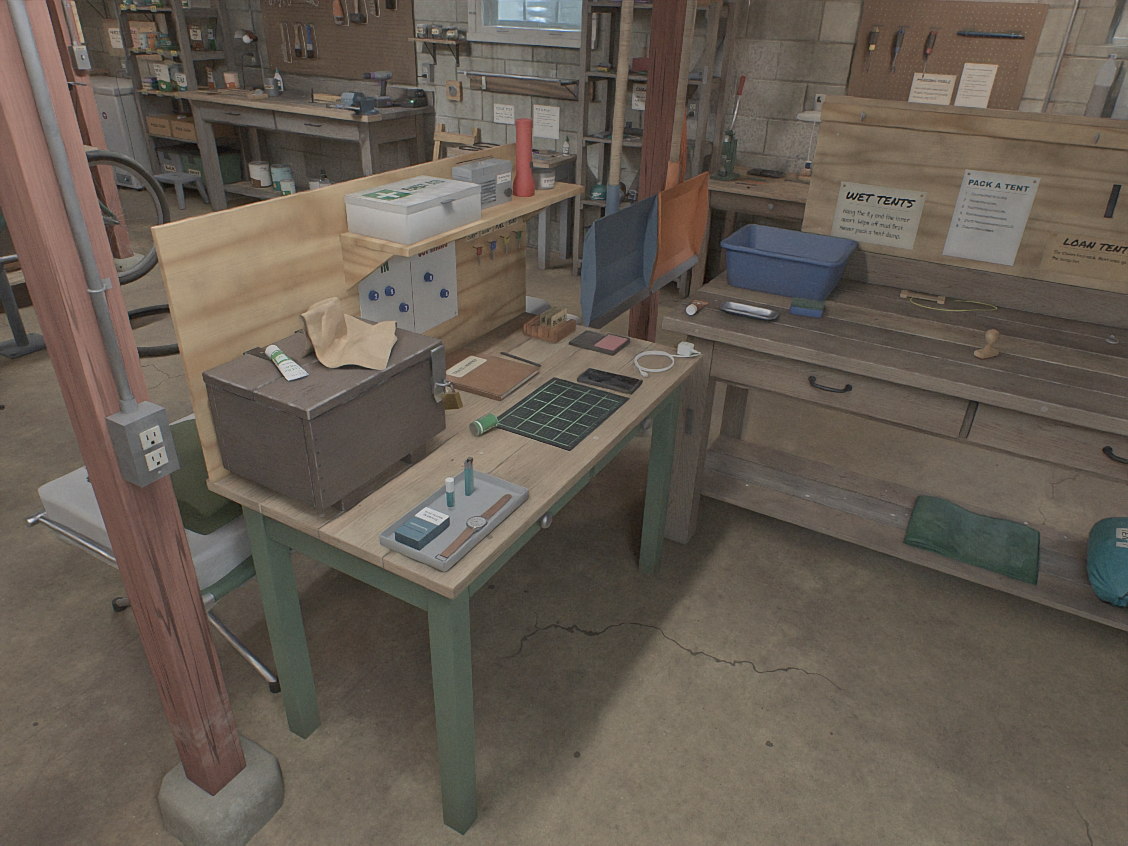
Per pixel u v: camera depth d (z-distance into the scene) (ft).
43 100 3.257
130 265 15.701
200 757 5.195
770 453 9.339
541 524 5.168
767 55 14.264
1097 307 7.506
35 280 3.653
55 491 6.415
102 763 6.048
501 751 6.251
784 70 14.226
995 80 12.632
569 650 7.236
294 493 4.677
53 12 13.574
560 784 6.006
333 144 20.389
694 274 14.660
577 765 6.159
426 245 5.317
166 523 4.440
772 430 11.061
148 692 6.664
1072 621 7.782
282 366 4.621
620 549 8.579
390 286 6.015
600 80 15.309
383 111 17.257
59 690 6.655
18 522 8.683
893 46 13.144
